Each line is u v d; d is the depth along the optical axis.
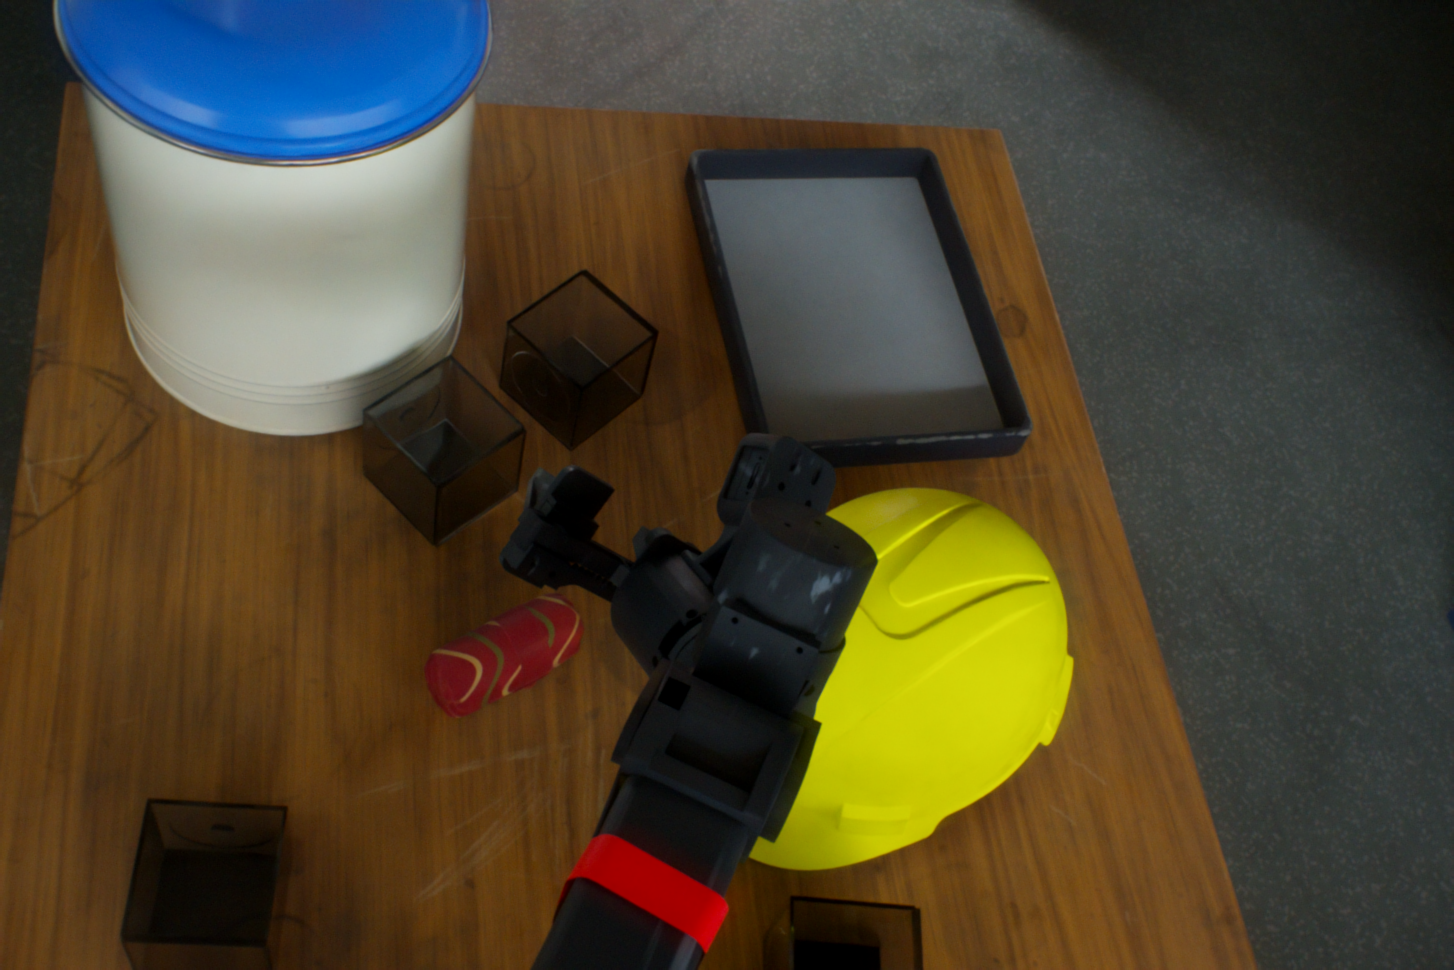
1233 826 2.069
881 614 0.926
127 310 1.081
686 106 2.598
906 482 1.185
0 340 2.093
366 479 1.092
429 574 1.062
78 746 0.951
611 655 1.057
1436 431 2.539
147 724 0.967
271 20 0.880
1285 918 2.012
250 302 0.980
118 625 0.998
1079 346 2.482
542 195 1.268
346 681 1.008
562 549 0.732
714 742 0.611
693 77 2.640
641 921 0.545
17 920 0.890
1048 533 1.186
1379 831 2.110
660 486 1.138
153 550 1.031
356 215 0.937
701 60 2.666
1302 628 2.269
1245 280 2.641
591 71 2.598
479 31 0.947
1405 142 2.932
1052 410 1.253
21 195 2.229
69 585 1.006
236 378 1.046
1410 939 2.031
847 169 1.333
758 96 2.646
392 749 0.990
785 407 1.191
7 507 1.965
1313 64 3.006
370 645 1.025
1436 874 2.092
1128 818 1.068
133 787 0.944
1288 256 2.696
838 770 0.952
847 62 2.739
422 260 1.019
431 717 1.007
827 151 1.312
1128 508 2.325
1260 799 2.100
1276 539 2.349
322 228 0.934
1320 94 2.959
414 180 0.948
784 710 0.660
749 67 2.681
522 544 0.722
